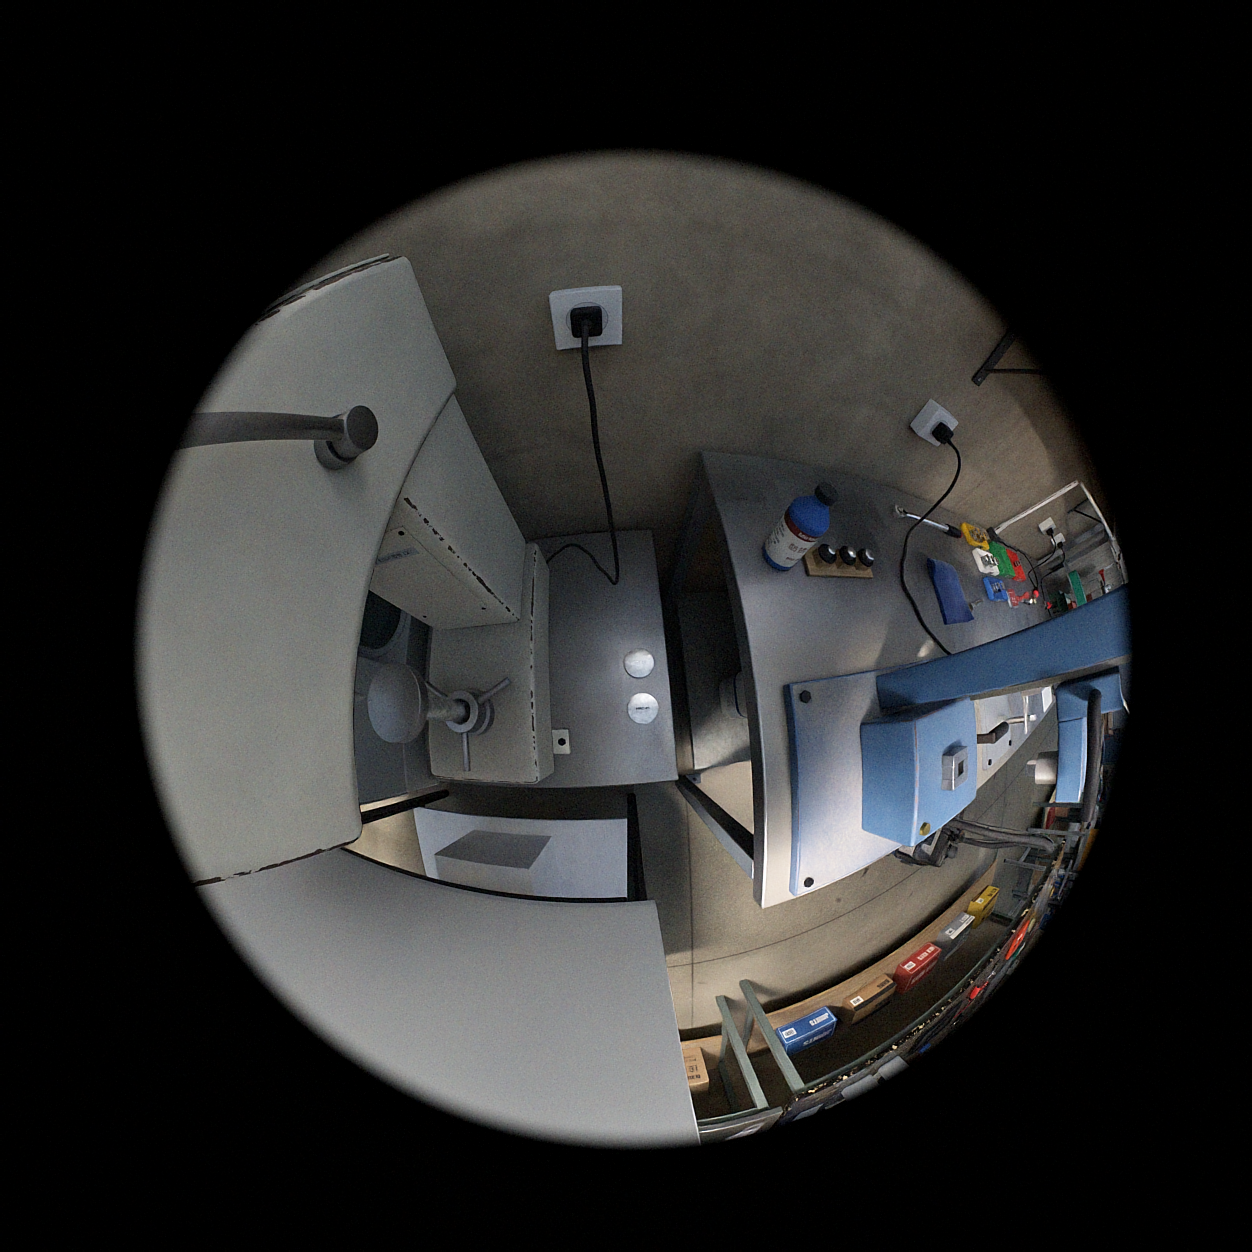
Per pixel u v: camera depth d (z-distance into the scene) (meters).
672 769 0.555
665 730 0.574
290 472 0.060
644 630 0.622
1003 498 0.348
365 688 0.446
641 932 0.238
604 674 0.599
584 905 0.308
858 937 0.800
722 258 0.125
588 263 0.138
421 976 0.110
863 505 0.446
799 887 0.270
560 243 0.104
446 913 0.231
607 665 0.603
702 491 0.505
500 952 0.183
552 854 0.760
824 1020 0.438
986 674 0.152
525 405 0.346
